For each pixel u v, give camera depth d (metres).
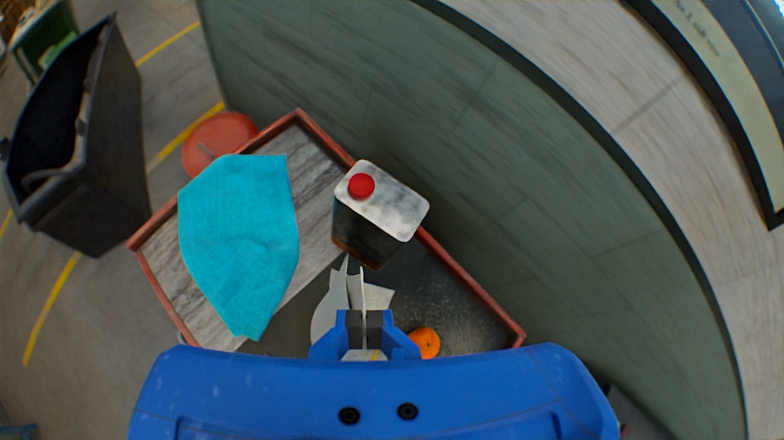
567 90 0.379
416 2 0.419
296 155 0.556
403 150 0.778
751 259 0.243
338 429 0.082
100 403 0.745
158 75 1.470
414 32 0.475
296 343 0.443
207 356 0.101
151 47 1.539
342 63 0.656
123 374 0.872
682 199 0.334
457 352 0.498
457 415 0.089
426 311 0.513
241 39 0.827
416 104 0.621
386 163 0.878
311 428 0.080
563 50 0.335
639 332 0.625
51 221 0.600
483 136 0.571
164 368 0.088
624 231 0.477
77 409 0.647
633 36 0.242
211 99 1.501
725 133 0.208
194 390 0.083
